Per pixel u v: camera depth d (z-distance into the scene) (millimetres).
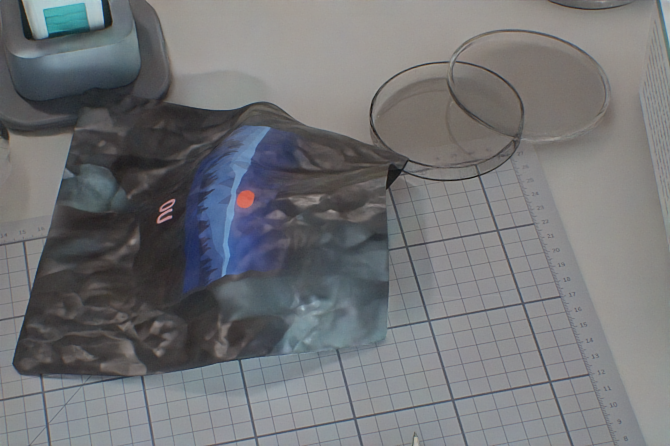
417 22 1068
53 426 894
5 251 965
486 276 944
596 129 1011
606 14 1067
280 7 1080
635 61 1042
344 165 953
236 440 886
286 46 1059
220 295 899
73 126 1024
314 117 1023
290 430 888
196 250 925
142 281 936
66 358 913
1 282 952
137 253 949
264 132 964
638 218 970
